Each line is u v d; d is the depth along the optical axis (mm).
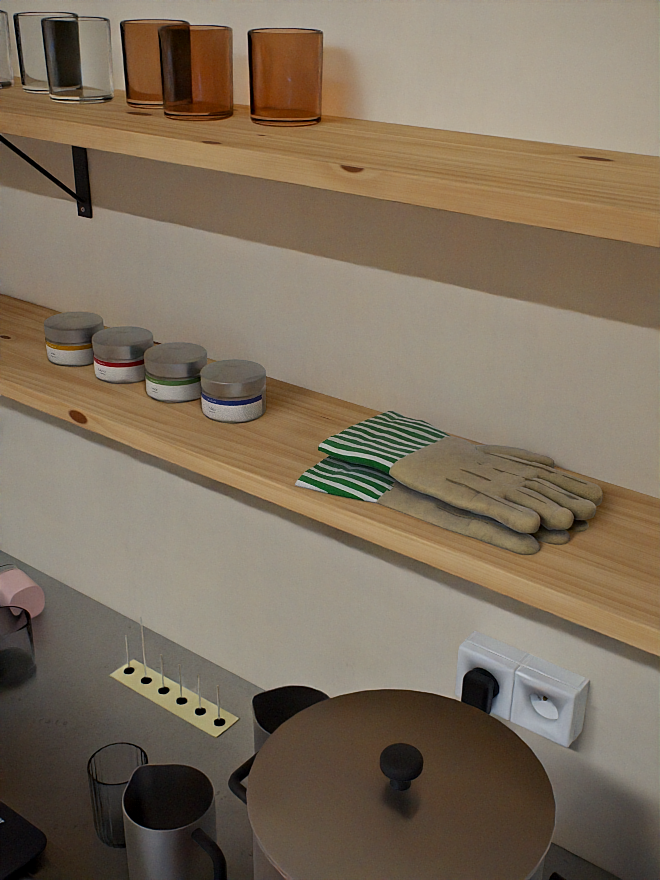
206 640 1448
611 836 1113
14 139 1335
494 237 955
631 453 943
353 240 1055
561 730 1058
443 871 694
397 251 1027
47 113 1006
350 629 1257
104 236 1290
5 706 1360
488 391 1016
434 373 1049
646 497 940
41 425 1520
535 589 811
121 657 1456
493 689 1090
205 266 1199
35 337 1303
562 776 1127
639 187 723
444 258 996
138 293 1287
